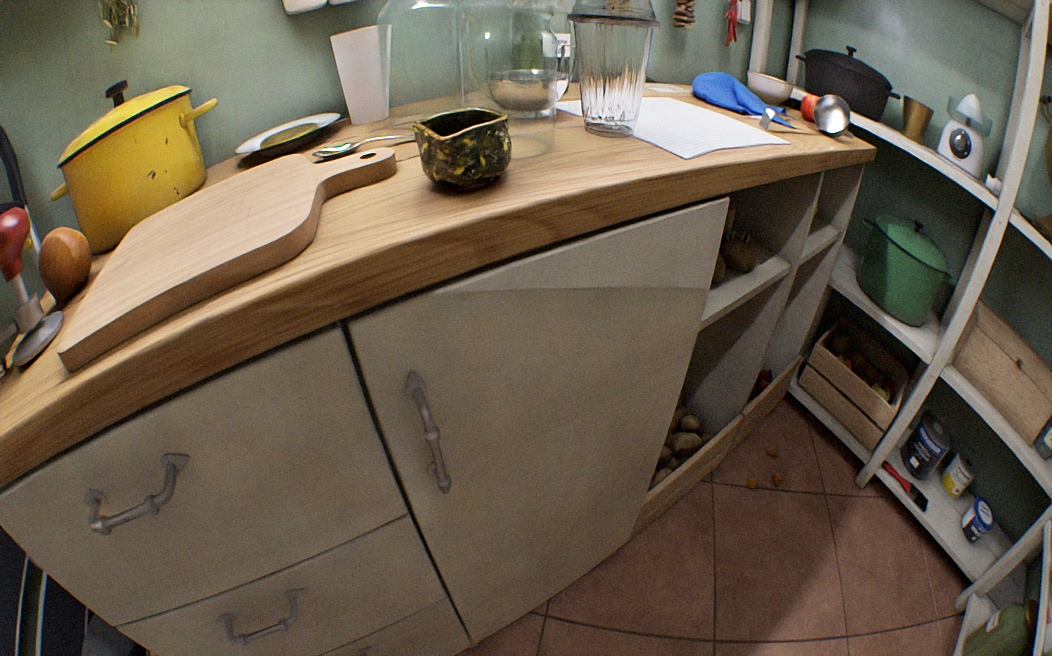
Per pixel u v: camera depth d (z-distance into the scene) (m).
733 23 0.793
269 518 0.257
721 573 0.842
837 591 0.738
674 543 0.917
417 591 0.434
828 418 1.050
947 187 0.698
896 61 0.715
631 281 0.360
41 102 0.193
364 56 0.429
